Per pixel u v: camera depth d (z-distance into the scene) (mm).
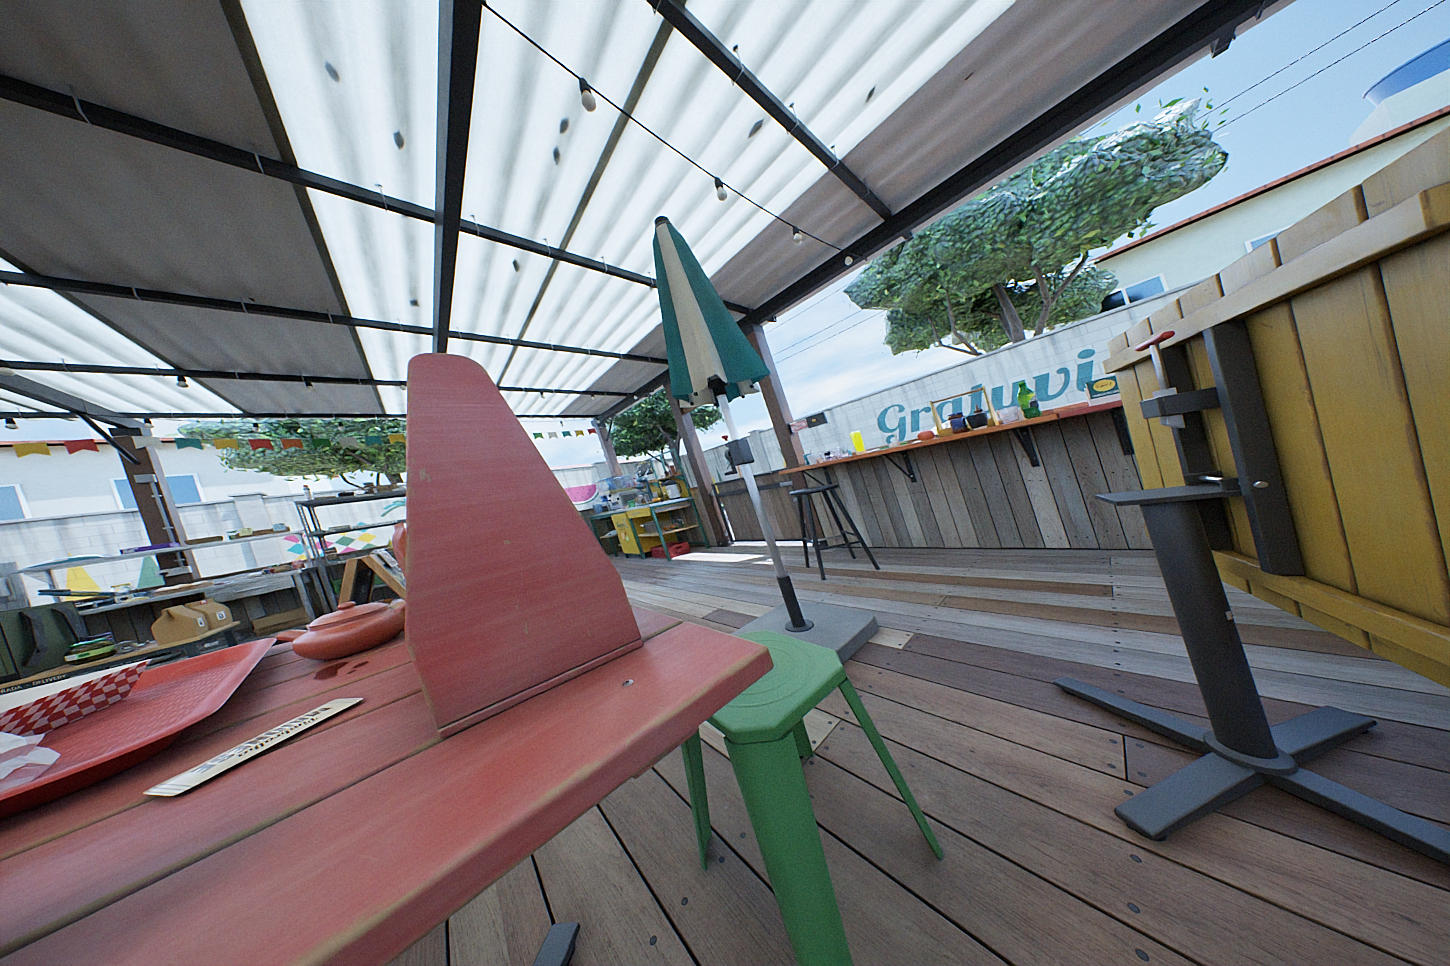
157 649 1724
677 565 3403
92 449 2764
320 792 162
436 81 1130
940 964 446
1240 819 540
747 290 2719
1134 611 1148
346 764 180
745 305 2947
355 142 1249
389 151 1302
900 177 1852
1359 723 624
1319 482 432
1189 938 428
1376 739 615
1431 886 433
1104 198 4808
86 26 894
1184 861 501
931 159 1759
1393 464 356
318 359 2665
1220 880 476
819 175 1733
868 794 692
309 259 1738
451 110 1071
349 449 7758
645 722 168
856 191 1807
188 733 257
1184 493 558
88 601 2634
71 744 273
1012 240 5702
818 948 419
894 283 7414
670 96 1280
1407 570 368
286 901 112
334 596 3117
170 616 1797
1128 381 775
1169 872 492
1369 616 395
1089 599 1279
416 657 186
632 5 1031
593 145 1411
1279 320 427
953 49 1281
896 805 660
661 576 3045
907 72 1343
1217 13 1206
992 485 1996
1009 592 1459
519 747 167
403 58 1046
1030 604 1325
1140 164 4470
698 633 263
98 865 143
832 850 603
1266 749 568
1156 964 413
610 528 5371
